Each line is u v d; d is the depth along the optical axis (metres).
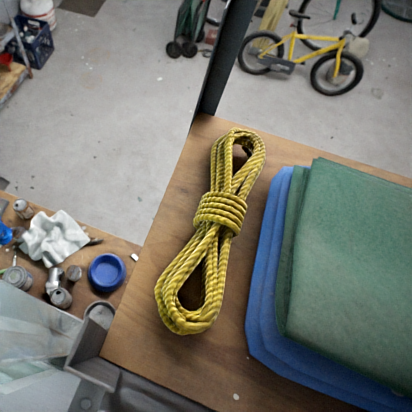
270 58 2.696
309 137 2.595
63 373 0.506
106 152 2.476
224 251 0.405
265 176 0.512
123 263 1.228
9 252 1.256
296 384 0.379
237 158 0.526
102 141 2.523
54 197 2.284
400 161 2.509
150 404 0.595
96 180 2.358
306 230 0.384
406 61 3.051
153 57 2.987
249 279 0.435
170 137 2.559
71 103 2.698
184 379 0.378
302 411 0.367
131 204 2.274
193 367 0.384
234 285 0.430
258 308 0.380
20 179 2.345
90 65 2.916
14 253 1.243
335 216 0.396
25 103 2.685
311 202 0.405
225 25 0.420
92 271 1.189
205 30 3.188
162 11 3.313
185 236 0.461
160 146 2.515
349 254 0.368
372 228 0.391
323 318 0.305
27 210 1.249
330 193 0.412
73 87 2.784
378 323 0.307
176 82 2.844
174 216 0.475
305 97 2.800
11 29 2.365
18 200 1.245
